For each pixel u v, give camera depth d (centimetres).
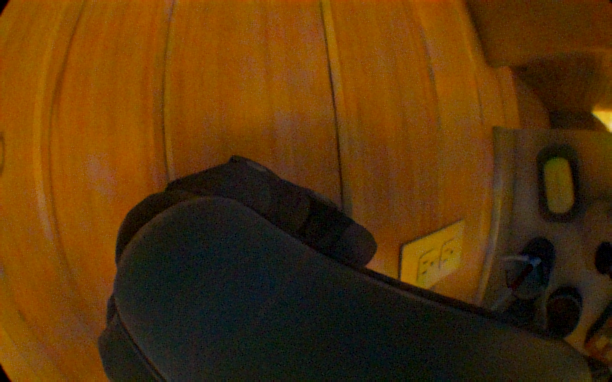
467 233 24.8
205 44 11.6
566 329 11.7
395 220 18.9
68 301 8.6
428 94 19.2
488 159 25.6
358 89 16.1
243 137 13.4
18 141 5.6
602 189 11.0
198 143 12.4
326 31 15.0
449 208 22.2
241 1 11.8
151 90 10.7
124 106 10.1
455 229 22.2
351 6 15.0
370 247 5.4
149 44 10.0
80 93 8.4
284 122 14.3
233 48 12.3
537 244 21.7
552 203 19.5
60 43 6.2
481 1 19.5
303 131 14.9
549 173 19.7
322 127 15.3
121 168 10.6
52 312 7.5
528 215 26.2
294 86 14.2
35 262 7.0
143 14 9.2
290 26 13.5
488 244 27.9
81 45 7.4
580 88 21.2
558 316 14.3
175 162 12.0
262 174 5.2
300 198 5.8
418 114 18.8
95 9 7.0
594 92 17.7
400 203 18.9
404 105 18.0
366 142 16.8
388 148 17.7
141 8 9.0
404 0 17.2
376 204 17.8
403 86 17.8
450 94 20.7
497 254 27.9
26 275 6.2
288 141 14.6
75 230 9.2
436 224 21.5
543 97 40.4
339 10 14.7
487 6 19.0
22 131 5.8
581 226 15.2
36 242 7.3
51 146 7.7
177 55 11.0
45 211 8.1
